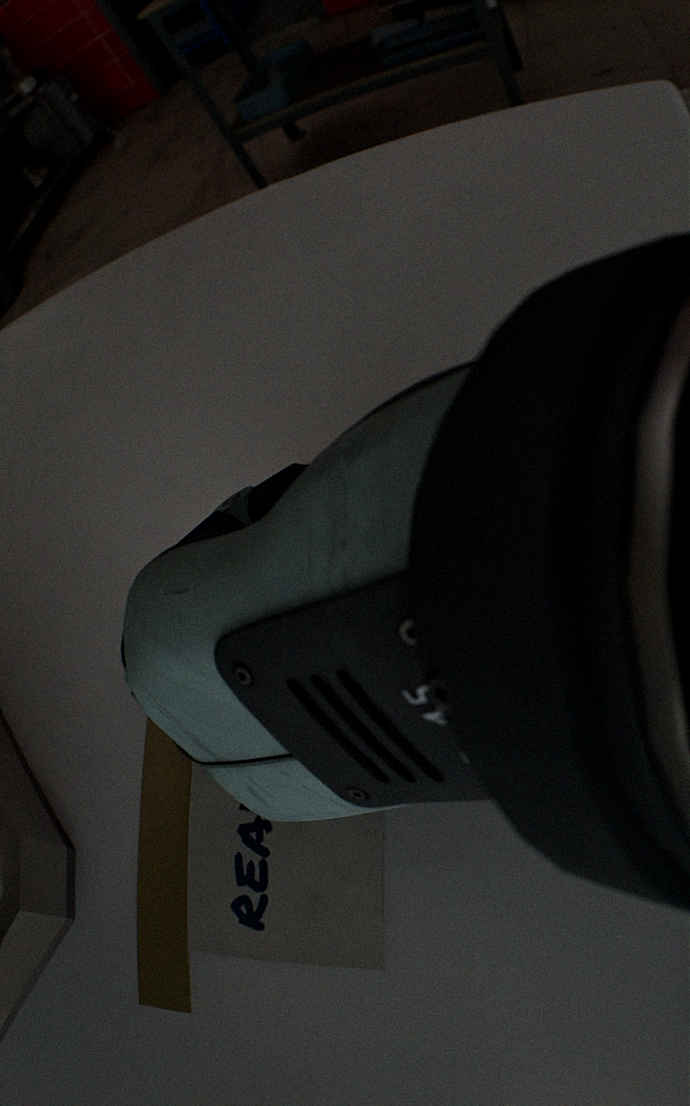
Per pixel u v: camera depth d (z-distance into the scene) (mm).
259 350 259
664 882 57
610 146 259
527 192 257
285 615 85
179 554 103
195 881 183
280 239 289
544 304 56
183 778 196
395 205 276
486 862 168
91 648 226
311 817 120
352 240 273
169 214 2078
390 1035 157
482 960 160
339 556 80
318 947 169
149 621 101
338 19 2641
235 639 91
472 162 276
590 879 64
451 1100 148
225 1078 161
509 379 52
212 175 2113
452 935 164
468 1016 156
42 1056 174
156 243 329
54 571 247
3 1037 179
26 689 229
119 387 280
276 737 100
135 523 241
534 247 242
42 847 184
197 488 238
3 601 251
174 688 102
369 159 300
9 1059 176
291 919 173
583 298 51
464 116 1811
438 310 240
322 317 256
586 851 56
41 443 285
